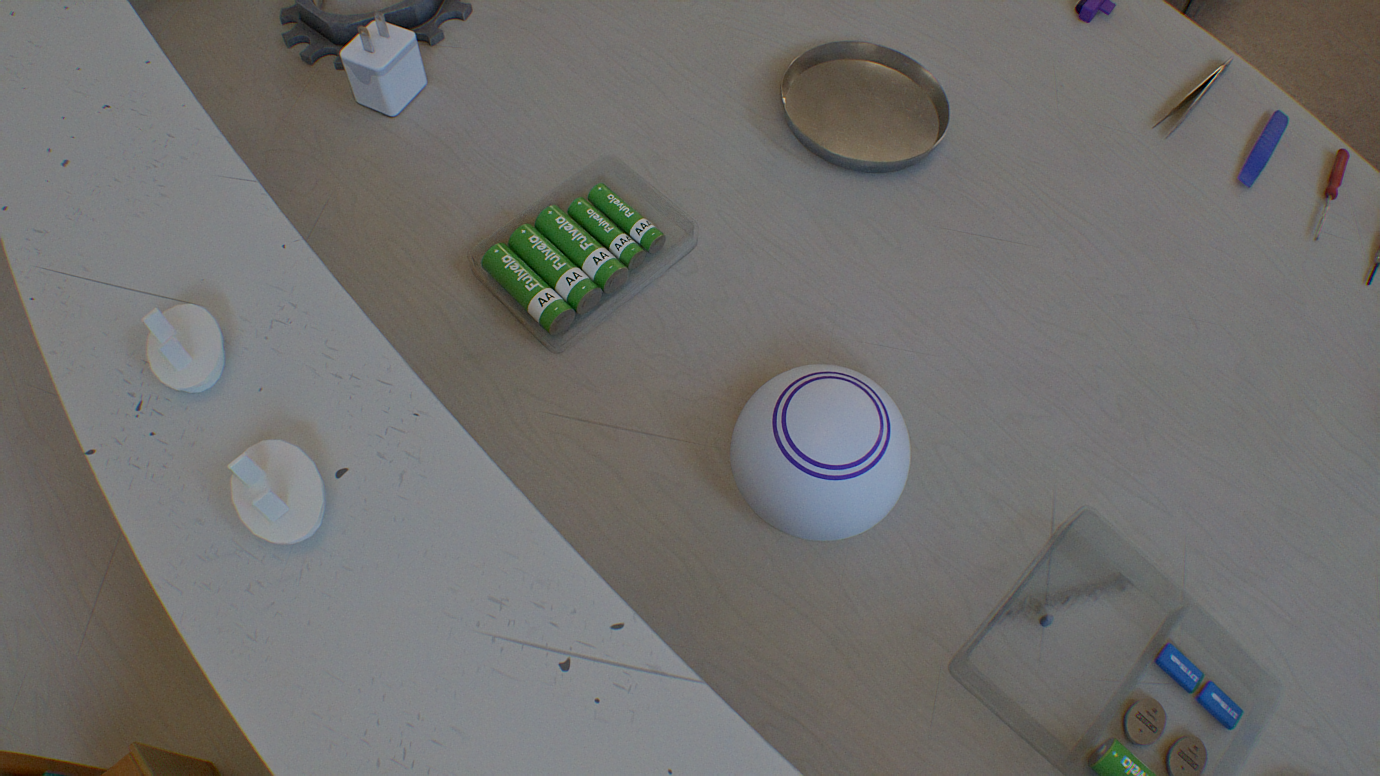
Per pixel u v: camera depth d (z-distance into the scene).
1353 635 0.311
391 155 0.450
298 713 0.197
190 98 0.310
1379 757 0.282
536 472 0.361
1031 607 0.330
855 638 0.326
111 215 0.280
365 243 0.421
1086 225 0.431
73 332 0.254
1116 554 0.341
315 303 0.260
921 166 0.448
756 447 0.343
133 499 0.225
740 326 0.398
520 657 0.208
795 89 0.472
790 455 0.333
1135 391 0.381
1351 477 0.353
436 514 0.227
